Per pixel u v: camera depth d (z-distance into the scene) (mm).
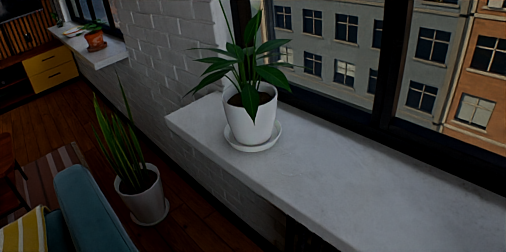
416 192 511
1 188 1684
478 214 435
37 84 3254
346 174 595
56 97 3280
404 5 488
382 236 450
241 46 951
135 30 1437
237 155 719
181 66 1185
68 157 2166
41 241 950
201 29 956
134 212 1452
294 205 554
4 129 2786
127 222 1547
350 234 469
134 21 1399
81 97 3146
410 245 422
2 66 2948
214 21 891
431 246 411
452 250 395
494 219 418
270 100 715
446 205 468
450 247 400
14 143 2496
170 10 1068
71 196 941
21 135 2610
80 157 2148
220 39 928
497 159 459
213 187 1469
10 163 1478
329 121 773
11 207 1520
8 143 1678
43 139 2478
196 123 875
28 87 3498
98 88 2952
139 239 1434
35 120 2844
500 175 447
